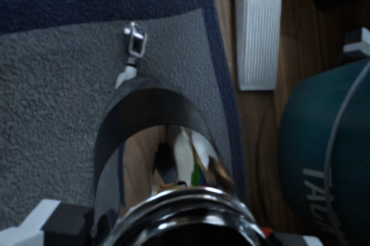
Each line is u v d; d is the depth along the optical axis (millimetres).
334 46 493
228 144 354
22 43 231
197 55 328
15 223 228
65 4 249
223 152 350
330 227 363
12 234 73
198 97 329
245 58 354
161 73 302
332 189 335
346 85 344
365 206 305
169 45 308
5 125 225
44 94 240
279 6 378
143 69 291
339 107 336
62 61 248
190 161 92
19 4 230
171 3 308
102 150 122
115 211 84
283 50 416
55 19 244
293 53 429
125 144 108
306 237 95
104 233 82
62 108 248
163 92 139
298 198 389
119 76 268
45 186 241
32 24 235
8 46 226
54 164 245
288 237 93
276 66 388
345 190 321
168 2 306
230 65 358
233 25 361
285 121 399
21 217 231
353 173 310
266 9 365
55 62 245
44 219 81
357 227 326
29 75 234
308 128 363
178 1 313
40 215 82
